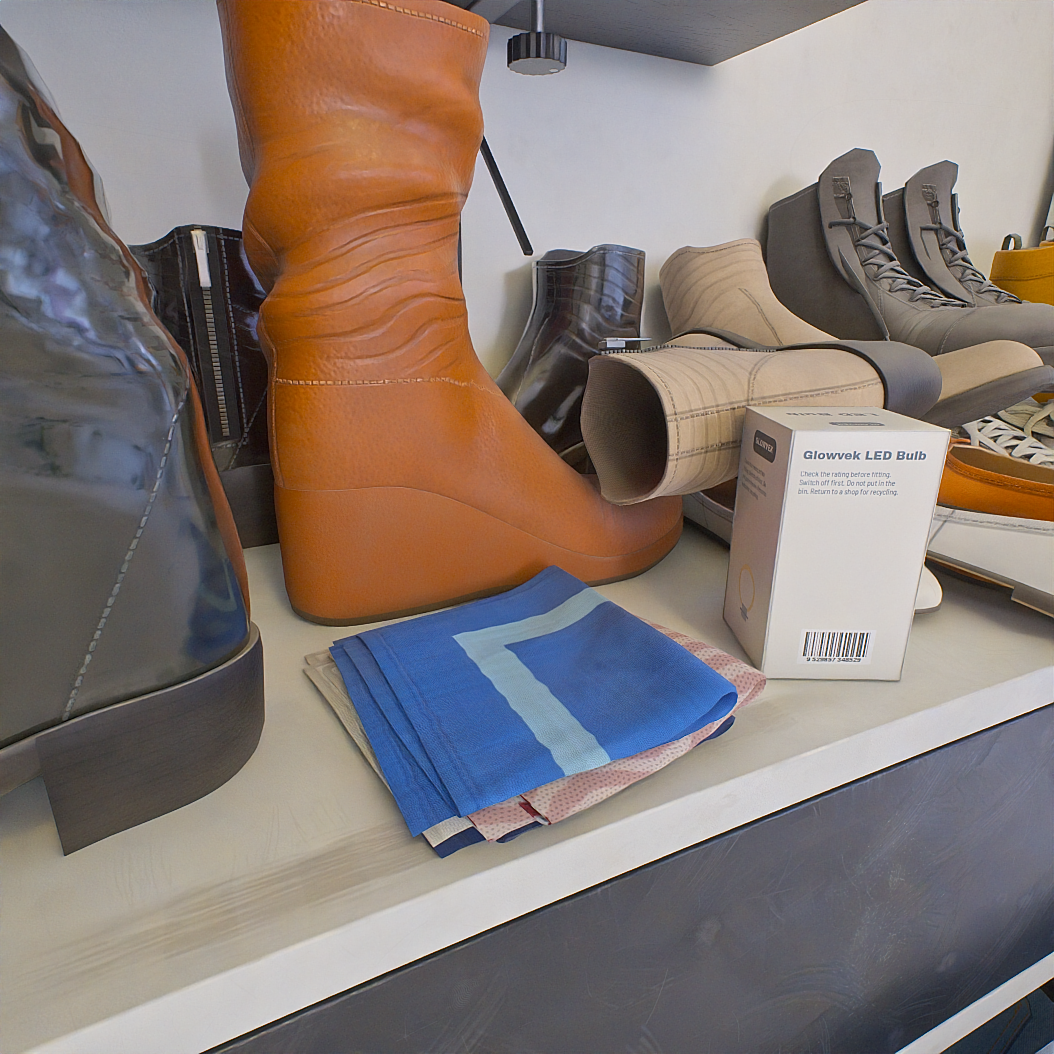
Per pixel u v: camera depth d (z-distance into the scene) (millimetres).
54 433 178
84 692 204
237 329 413
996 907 372
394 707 261
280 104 277
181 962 180
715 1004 280
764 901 276
